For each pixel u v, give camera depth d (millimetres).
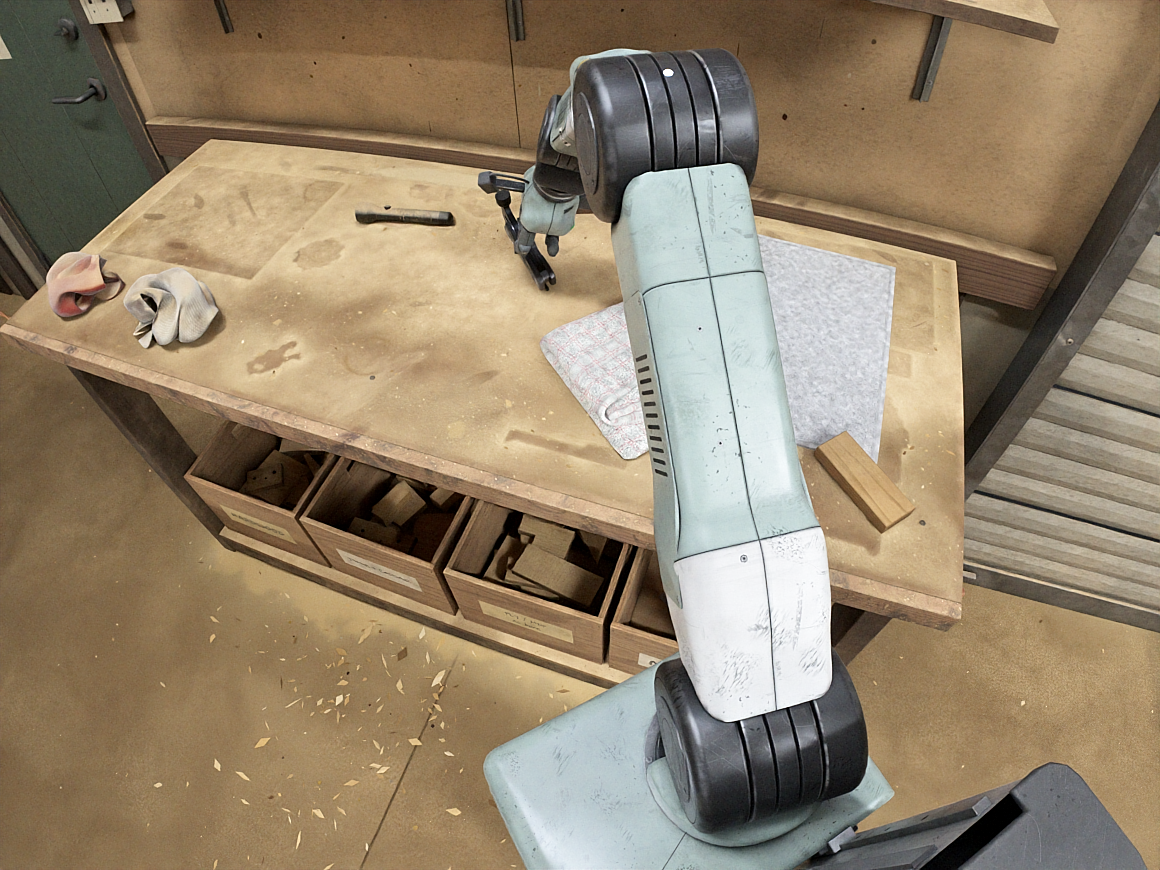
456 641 1525
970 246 962
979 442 1208
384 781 1334
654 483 424
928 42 790
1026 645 1441
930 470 752
